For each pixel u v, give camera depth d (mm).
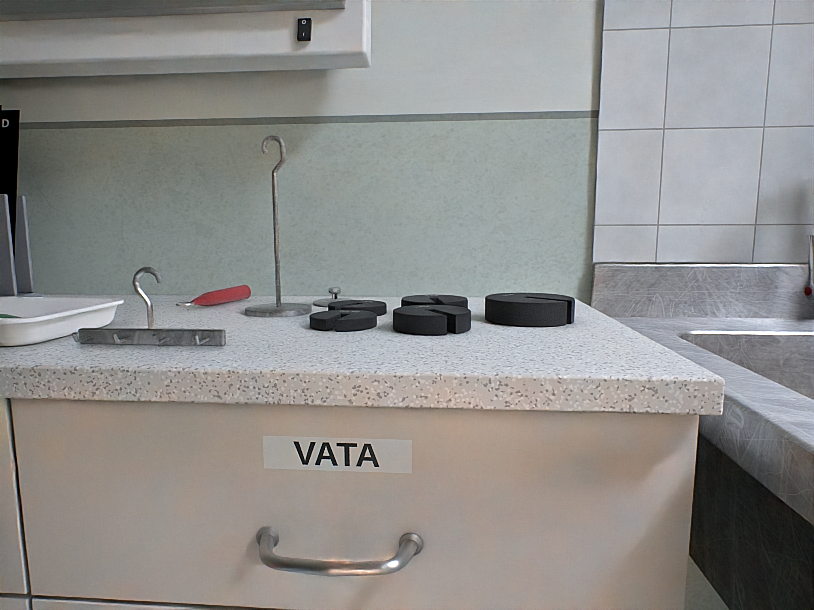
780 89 842
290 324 662
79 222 975
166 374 453
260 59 825
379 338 574
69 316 582
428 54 886
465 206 914
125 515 498
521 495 463
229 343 551
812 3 822
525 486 462
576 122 881
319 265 949
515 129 890
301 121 917
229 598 501
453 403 436
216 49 818
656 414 444
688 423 443
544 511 464
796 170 856
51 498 502
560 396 427
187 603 512
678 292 889
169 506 493
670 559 460
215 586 500
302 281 955
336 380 441
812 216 863
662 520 456
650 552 461
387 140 910
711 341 777
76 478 497
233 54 817
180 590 504
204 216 954
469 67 883
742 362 776
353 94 905
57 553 510
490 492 465
